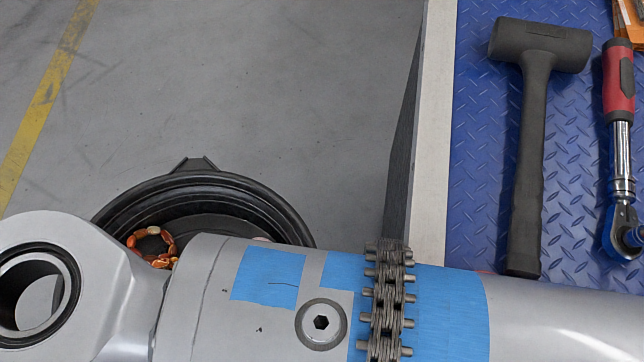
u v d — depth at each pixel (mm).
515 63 802
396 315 379
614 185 694
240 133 1810
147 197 984
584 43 755
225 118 1836
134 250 967
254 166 1754
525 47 766
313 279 415
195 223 1051
